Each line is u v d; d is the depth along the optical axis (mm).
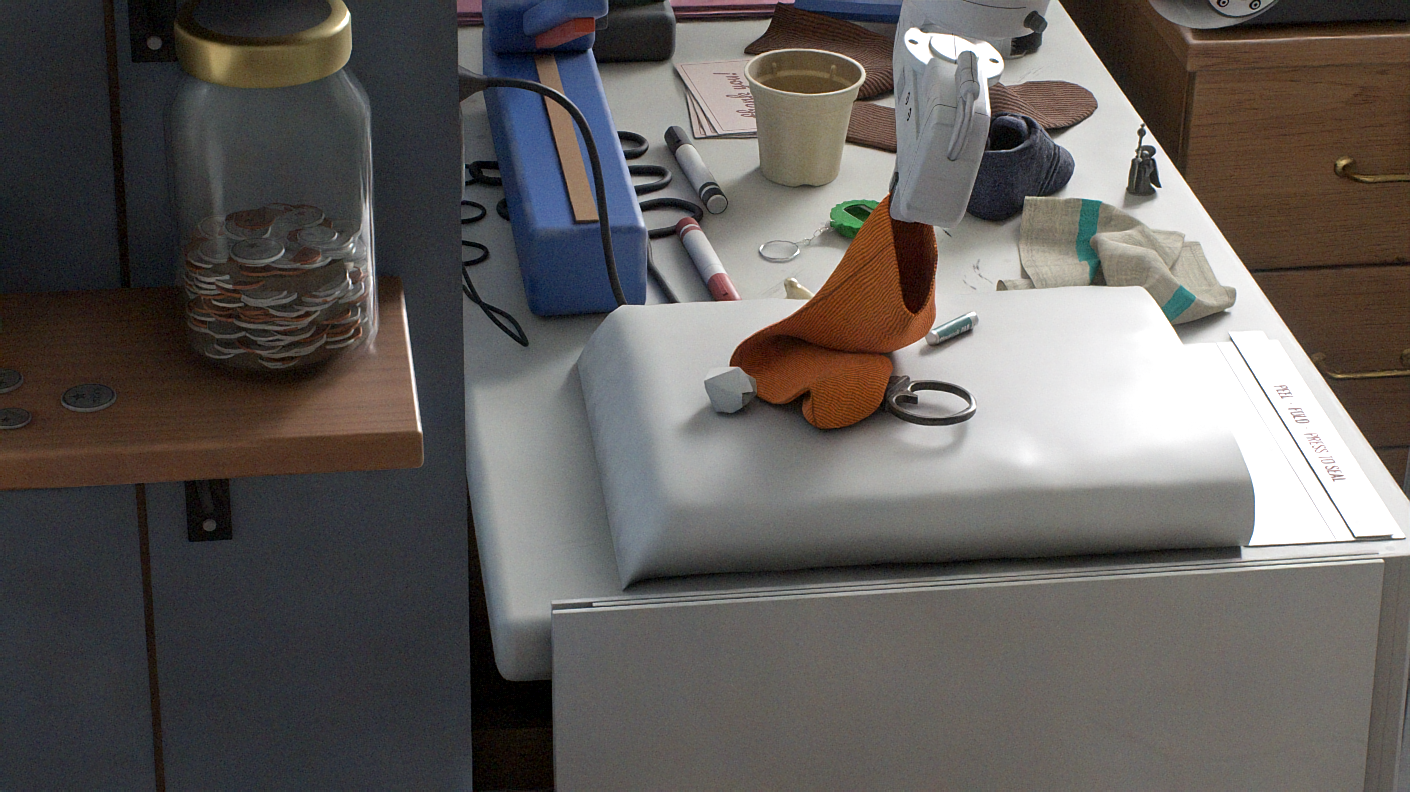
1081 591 1765
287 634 1525
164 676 1526
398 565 1515
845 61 2300
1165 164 2341
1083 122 2412
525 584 1774
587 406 1961
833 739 1775
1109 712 1797
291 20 1271
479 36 2550
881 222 1806
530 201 2078
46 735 1533
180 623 1512
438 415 1477
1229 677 1801
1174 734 1809
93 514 1475
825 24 2548
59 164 1383
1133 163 2283
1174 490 1799
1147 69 2712
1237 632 1791
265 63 1248
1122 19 2783
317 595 1517
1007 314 1980
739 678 1751
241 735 1551
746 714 1761
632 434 1847
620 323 1967
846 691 1765
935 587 1752
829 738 1775
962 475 1795
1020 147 2225
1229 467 1815
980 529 1783
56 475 1268
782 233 2214
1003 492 1787
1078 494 1790
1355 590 1792
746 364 1892
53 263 1406
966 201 1697
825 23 2548
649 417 1843
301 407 1302
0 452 1262
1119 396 1878
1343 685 1815
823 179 2289
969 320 1948
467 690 1558
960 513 1778
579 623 1723
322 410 1300
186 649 1520
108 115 1375
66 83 1364
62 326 1365
